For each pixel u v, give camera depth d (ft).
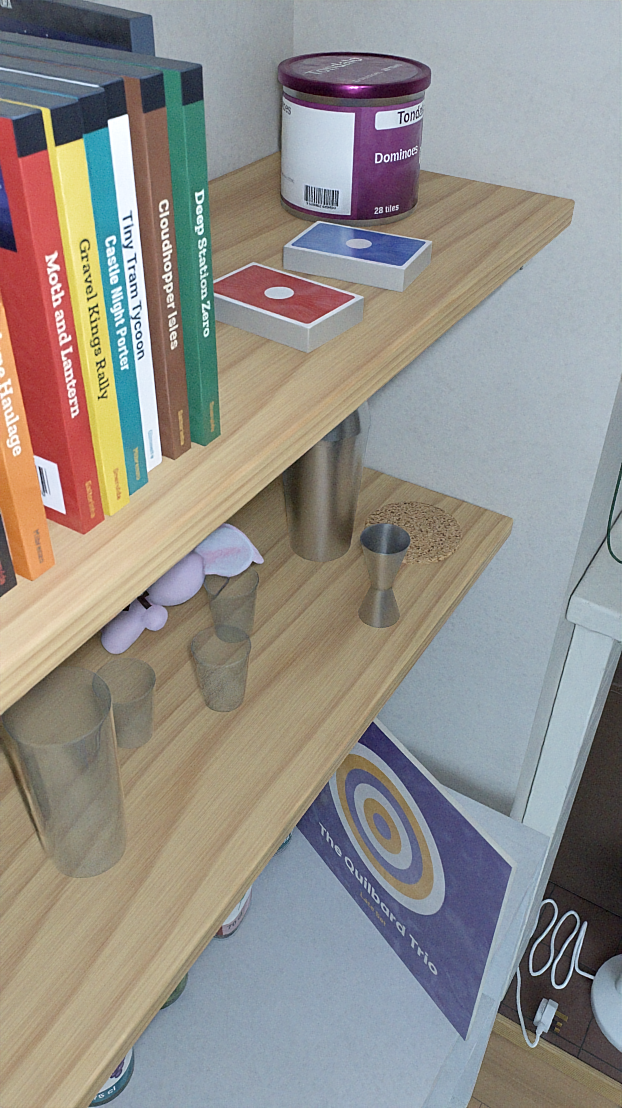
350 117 2.160
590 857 5.752
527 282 2.728
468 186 2.591
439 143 2.646
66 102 1.027
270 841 2.183
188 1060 3.037
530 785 4.377
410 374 3.118
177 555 1.376
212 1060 3.039
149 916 2.027
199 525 1.401
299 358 1.761
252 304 1.823
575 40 2.323
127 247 1.232
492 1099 5.295
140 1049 3.061
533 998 5.603
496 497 3.201
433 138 2.647
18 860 2.128
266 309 1.806
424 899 2.976
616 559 3.414
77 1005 1.874
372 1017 3.158
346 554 3.025
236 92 2.569
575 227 2.569
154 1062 3.030
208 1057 3.046
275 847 2.216
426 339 1.933
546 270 2.678
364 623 2.771
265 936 3.376
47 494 1.313
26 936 1.986
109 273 1.192
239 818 2.228
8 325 1.159
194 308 1.361
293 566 2.972
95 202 1.128
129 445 1.352
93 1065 1.786
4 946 1.967
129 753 2.374
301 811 2.292
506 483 3.148
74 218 1.094
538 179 2.553
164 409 1.424
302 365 1.739
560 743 4.142
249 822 2.220
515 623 3.463
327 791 3.338
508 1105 5.272
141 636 2.708
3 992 1.892
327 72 2.217
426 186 2.583
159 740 2.409
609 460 3.087
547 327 2.770
